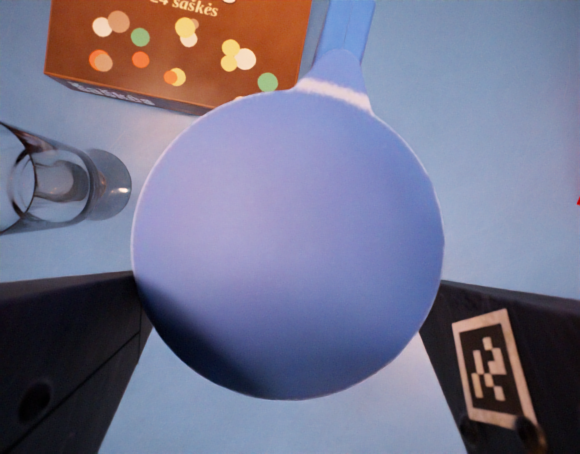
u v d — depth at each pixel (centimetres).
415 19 30.6
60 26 25.0
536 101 32.2
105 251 30.0
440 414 34.1
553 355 5.3
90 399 6.7
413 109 31.2
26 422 5.0
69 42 25.1
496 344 6.6
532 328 5.7
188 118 29.7
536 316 5.6
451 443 34.5
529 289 33.7
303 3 26.3
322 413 33.0
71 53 25.2
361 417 33.4
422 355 33.4
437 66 31.1
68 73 25.3
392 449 34.0
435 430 34.2
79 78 25.4
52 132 28.8
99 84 25.6
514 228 33.1
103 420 7.3
